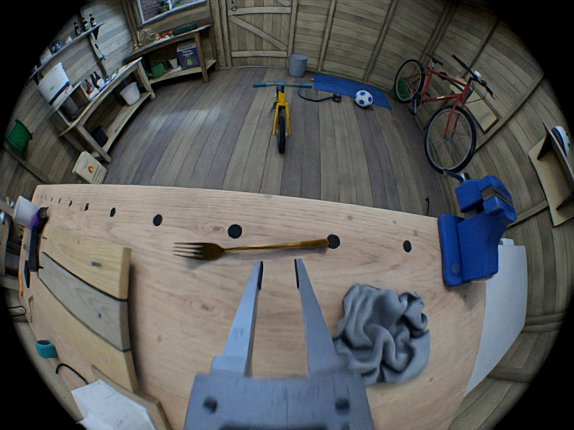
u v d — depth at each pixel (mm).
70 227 171
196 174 1246
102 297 119
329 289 190
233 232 205
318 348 81
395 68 1619
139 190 215
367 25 1112
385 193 1313
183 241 196
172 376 128
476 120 829
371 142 1513
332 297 187
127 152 1305
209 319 167
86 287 117
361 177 1344
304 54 1750
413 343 134
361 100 1603
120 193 210
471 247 176
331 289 190
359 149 1457
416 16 673
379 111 1761
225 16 1084
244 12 1078
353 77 1993
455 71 846
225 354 77
